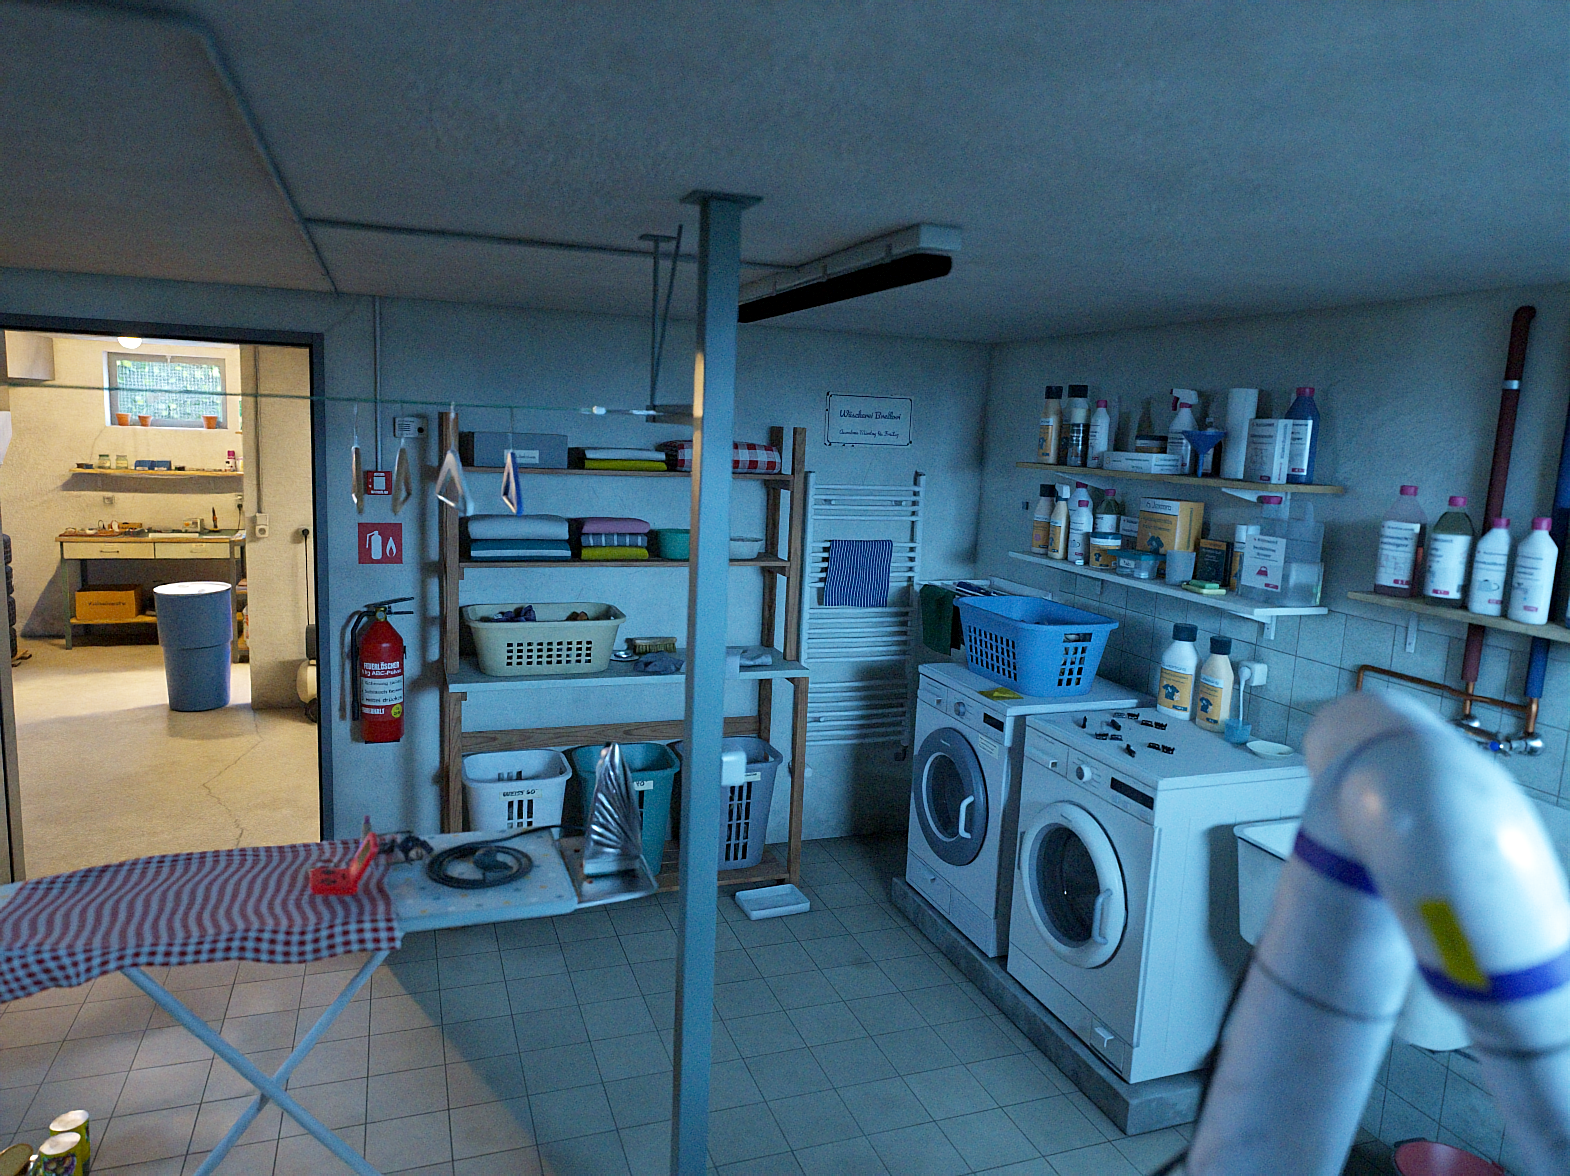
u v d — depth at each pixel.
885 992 3.375
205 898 1.936
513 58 1.140
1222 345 3.252
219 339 3.544
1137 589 3.635
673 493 4.143
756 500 4.264
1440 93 1.122
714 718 1.926
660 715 4.269
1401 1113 2.696
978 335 4.162
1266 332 3.088
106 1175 2.437
